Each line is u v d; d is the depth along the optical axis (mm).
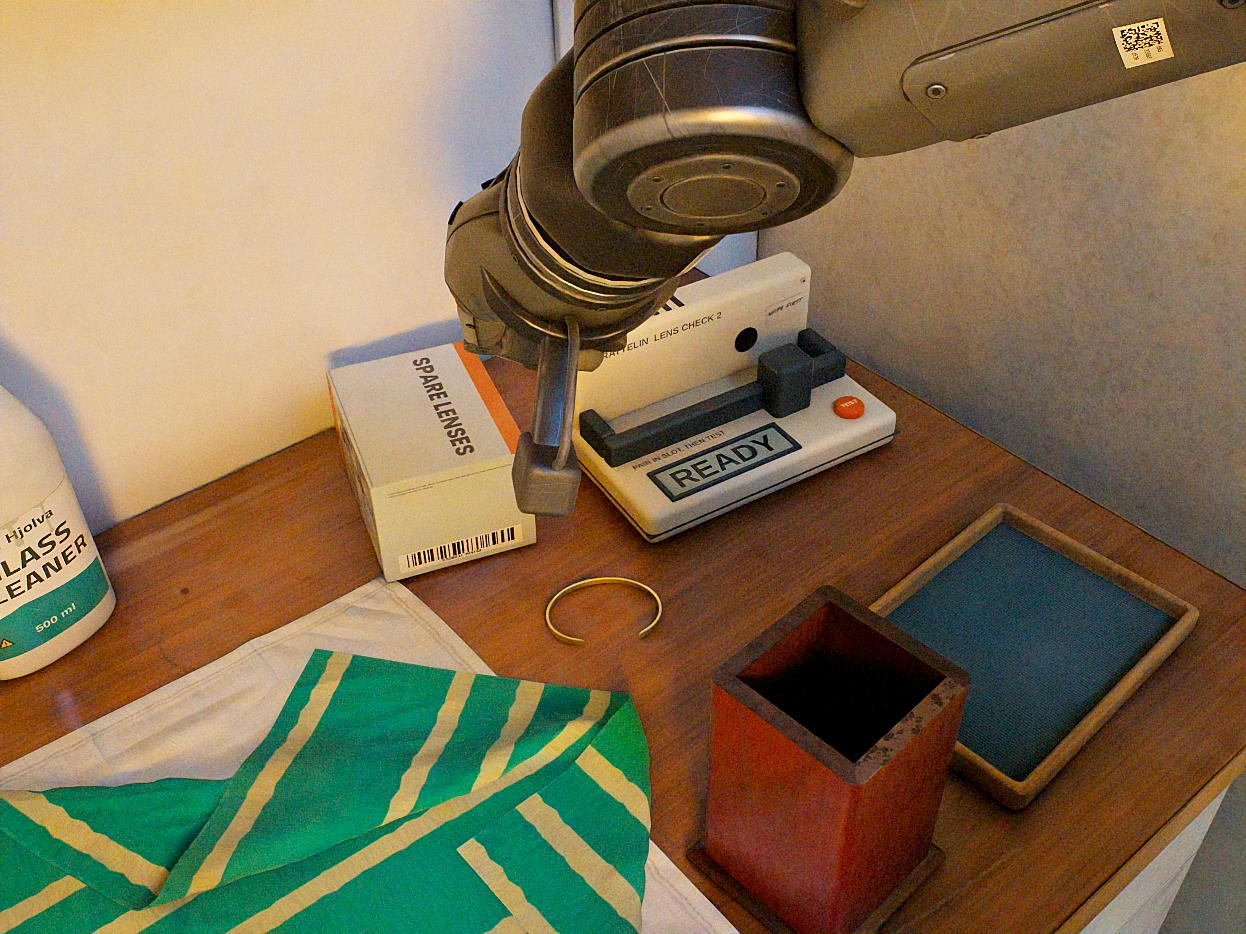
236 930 534
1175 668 641
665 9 259
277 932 533
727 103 251
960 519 733
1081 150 734
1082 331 788
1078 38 221
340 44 687
